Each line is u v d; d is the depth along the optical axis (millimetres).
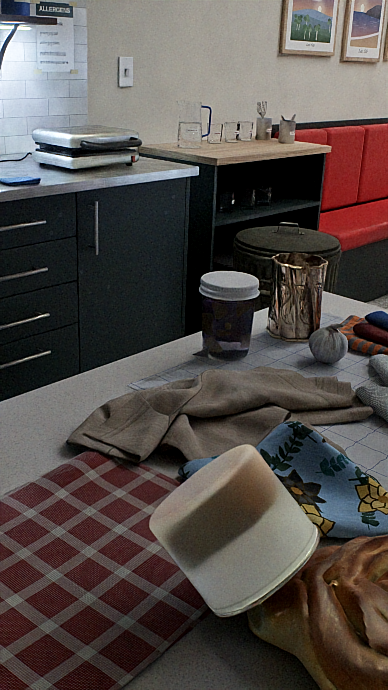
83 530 575
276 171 3628
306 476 630
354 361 920
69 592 509
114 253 2432
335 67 4038
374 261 4056
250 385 787
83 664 448
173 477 657
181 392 747
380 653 416
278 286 955
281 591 466
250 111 3617
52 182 2152
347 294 3936
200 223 3011
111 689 431
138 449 667
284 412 736
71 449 695
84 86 2830
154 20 3003
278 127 3786
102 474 649
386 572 475
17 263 2157
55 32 2663
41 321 2287
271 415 736
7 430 724
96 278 2405
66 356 2407
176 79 3191
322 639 431
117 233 2416
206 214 2975
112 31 2865
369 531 577
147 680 443
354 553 493
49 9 2616
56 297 2304
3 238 2095
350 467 632
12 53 2562
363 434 743
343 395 817
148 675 446
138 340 2642
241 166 3664
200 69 3280
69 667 445
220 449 700
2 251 2106
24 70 2618
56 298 2305
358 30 4056
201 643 473
